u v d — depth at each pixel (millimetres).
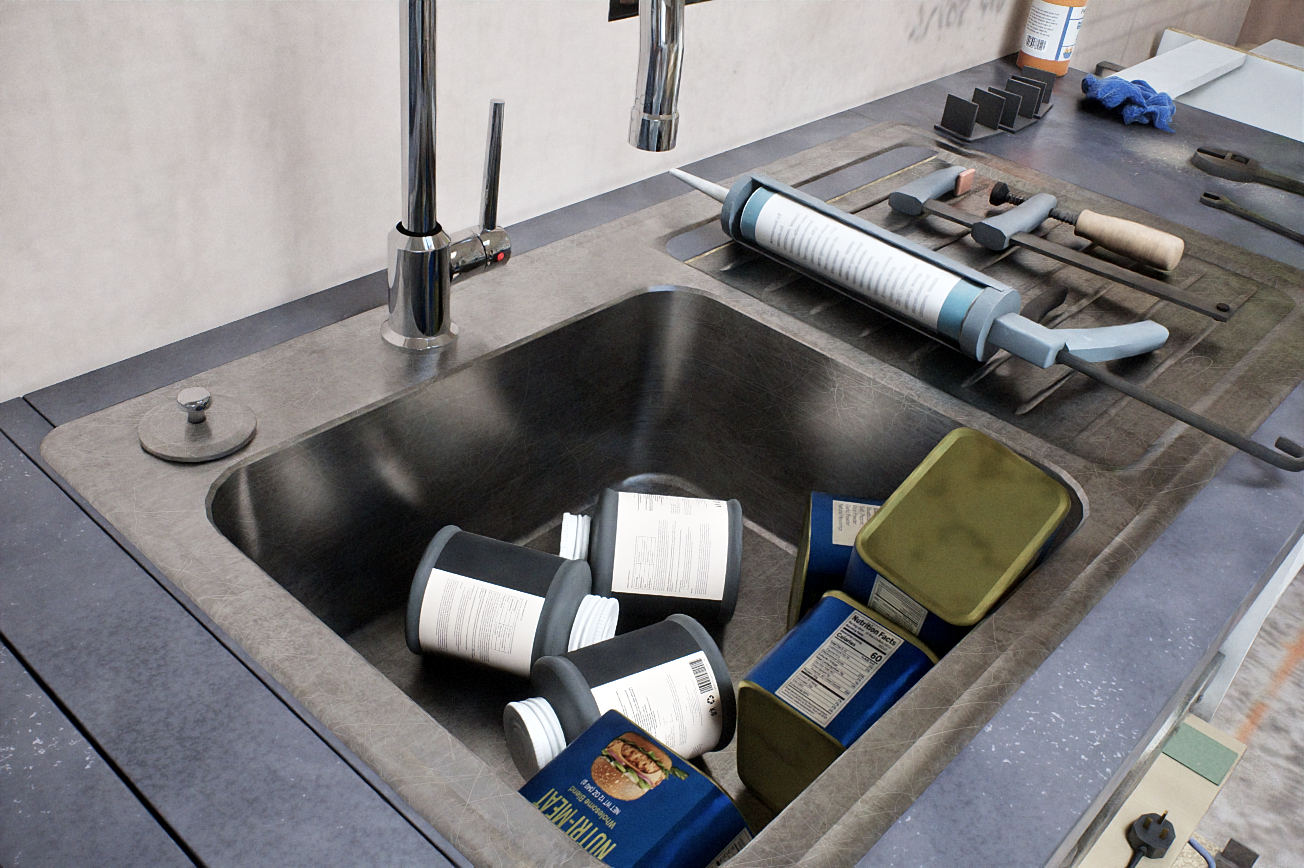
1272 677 1981
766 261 1007
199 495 677
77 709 547
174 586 619
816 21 1215
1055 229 1125
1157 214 1171
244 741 542
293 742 545
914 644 693
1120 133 1361
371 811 519
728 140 1193
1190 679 659
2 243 693
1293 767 1821
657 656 727
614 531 833
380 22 822
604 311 908
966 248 1069
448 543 796
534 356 867
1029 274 1038
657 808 594
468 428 844
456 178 941
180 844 501
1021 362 909
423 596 778
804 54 1226
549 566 786
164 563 627
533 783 646
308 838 504
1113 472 788
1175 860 1539
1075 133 1344
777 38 1178
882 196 1140
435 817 516
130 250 757
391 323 824
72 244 726
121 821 502
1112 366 918
